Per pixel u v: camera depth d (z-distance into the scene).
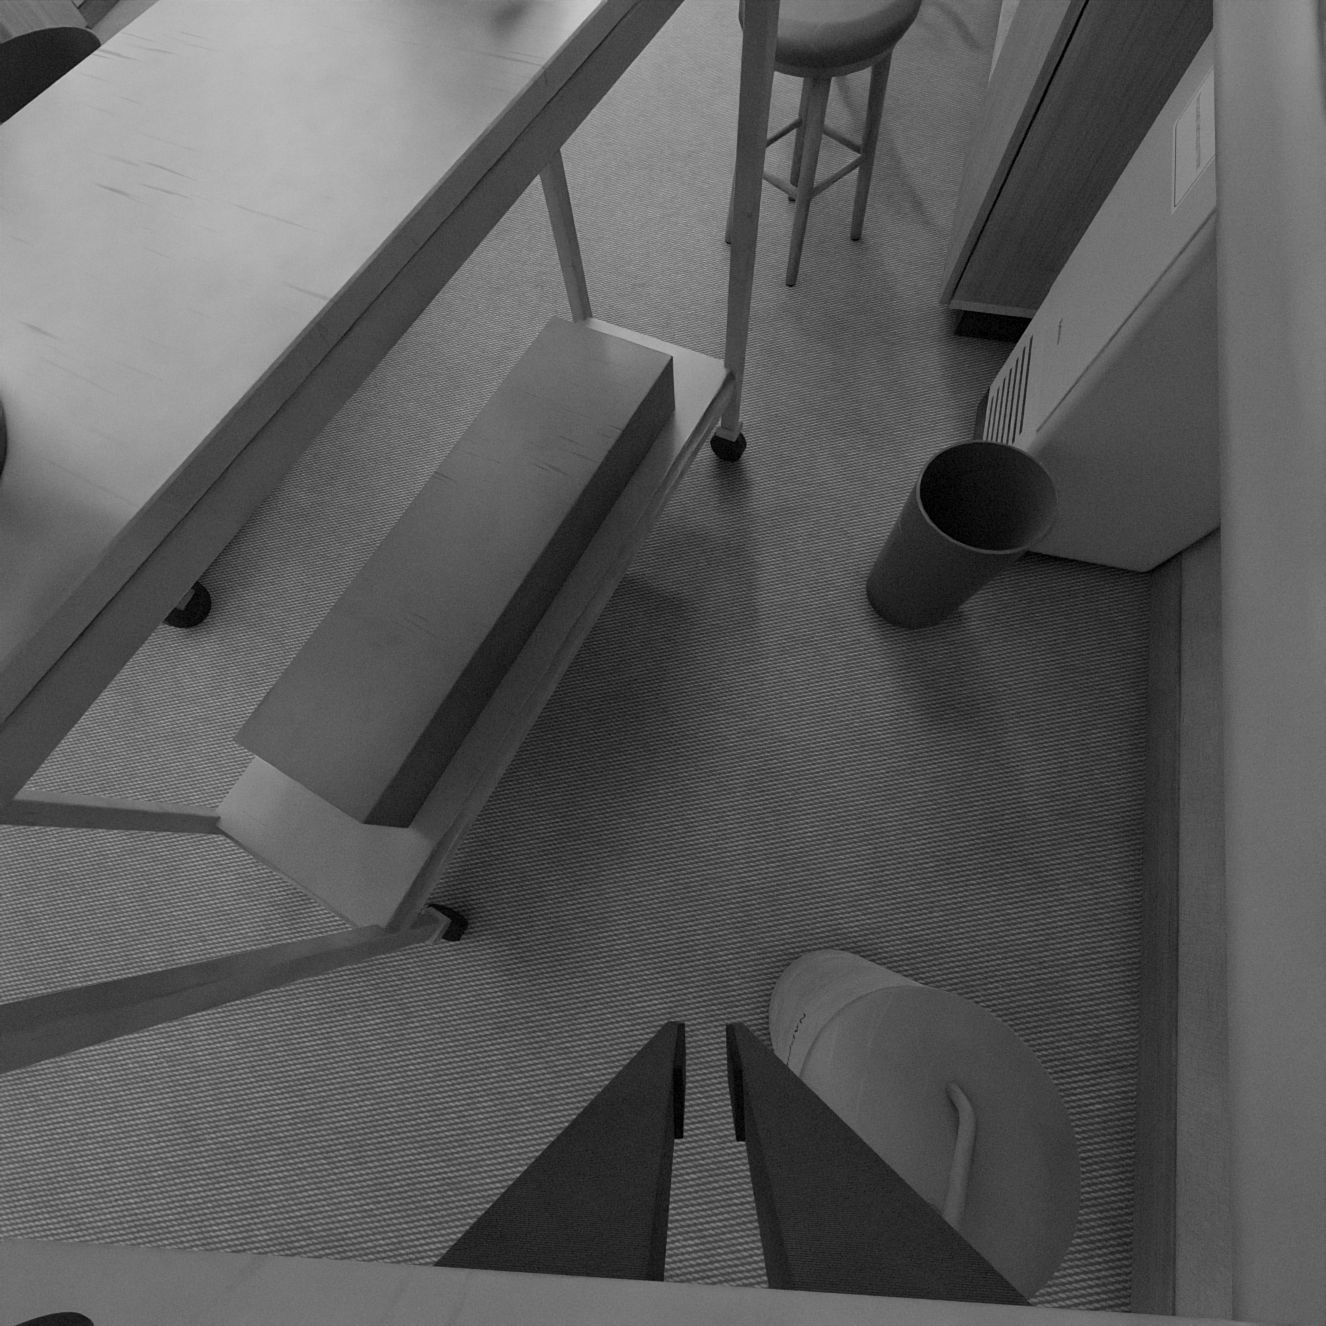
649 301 1.258
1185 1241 0.620
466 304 1.307
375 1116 0.789
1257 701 0.121
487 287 1.320
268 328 0.271
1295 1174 0.092
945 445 1.066
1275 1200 0.094
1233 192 0.171
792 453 1.091
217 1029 0.845
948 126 1.361
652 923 0.839
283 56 0.351
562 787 0.918
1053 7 0.778
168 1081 0.827
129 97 0.352
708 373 0.893
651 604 1.012
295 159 0.314
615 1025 0.800
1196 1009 0.676
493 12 0.346
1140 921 0.784
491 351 1.251
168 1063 0.835
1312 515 0.120
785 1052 0.591
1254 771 0.117
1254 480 0.136
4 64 0.889
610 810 0.899
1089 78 0.755
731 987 0.802
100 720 1.034
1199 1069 0.654
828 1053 0.478
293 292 0.278
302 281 0.280
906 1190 0.070
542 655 0.758
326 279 0.279
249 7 0.376
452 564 0.699
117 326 0.281
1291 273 0.142
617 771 0.918
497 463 0.745
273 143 0.321
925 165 1.323
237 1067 0.825
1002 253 0.974
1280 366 0.137
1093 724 0.876
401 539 0.718
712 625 0.988
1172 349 0.596
